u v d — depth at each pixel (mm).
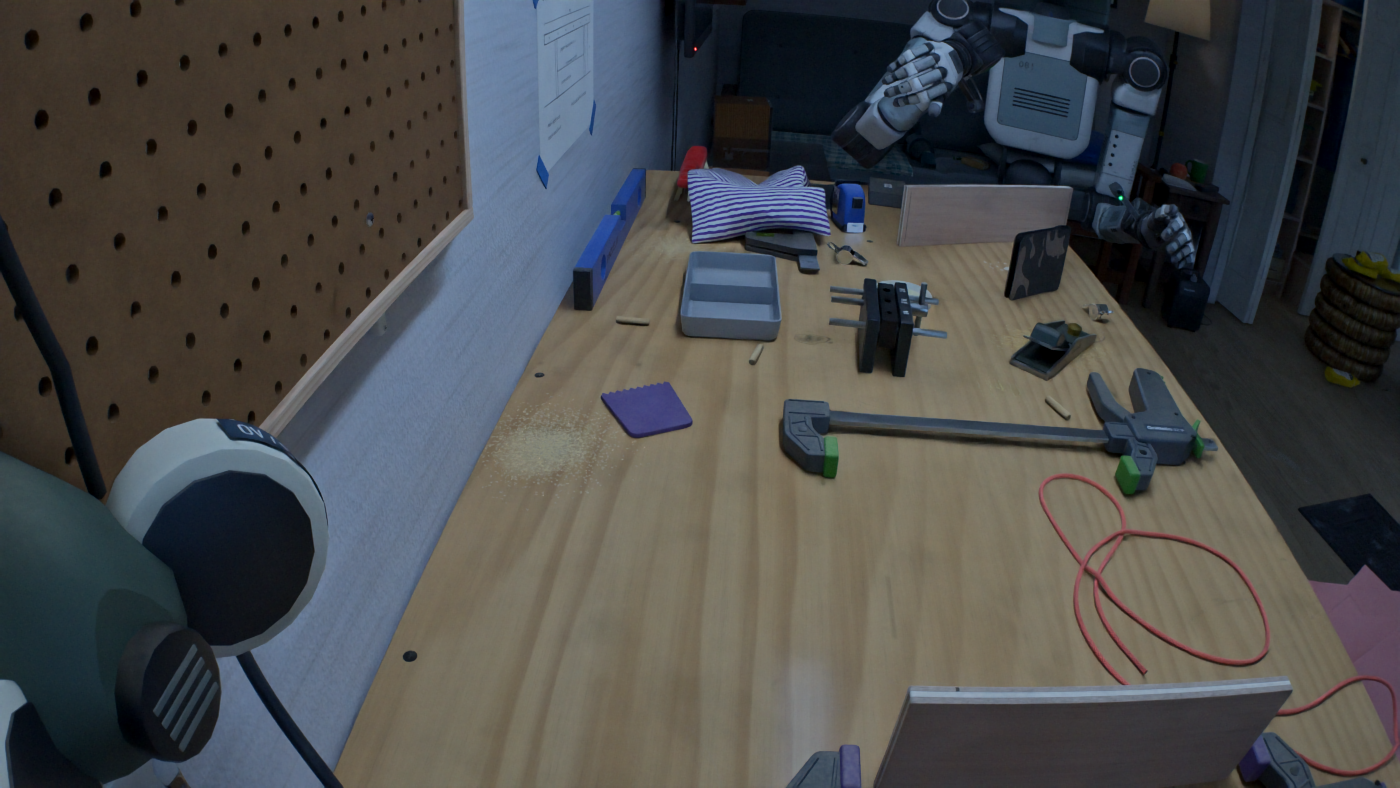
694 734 480
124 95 204
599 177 1162
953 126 3447
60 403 183
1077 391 847
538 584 585
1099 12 1348
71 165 187
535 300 877
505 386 792
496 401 766
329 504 442
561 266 983
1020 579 598
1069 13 1375
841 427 770
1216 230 2993
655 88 1659
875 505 673
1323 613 546
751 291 979
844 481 700
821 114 3486
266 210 309
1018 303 1039
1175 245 1044
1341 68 2945
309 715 415
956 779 424
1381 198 2954
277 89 298
